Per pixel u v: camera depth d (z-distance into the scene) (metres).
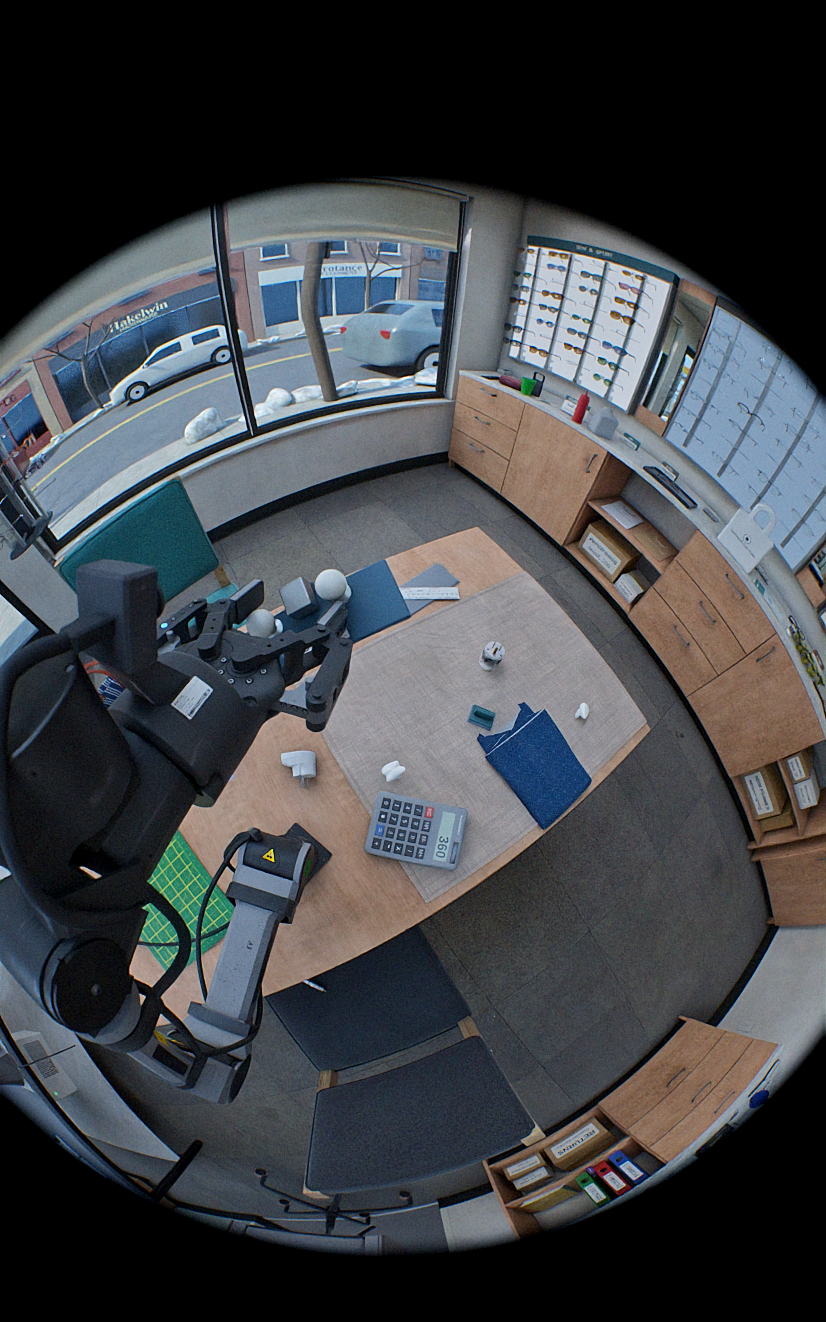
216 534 1.731
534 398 1.171
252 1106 0.719
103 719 0.090
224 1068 0.159
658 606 1.298
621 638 1.579
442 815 0.518
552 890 1.152
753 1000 0.559
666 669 1.482
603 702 0.613
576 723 0.595
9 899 0.060
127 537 0.661
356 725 0.586
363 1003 0.626
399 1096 0.383
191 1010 0.227
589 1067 0.791
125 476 2.308
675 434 0.821
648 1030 0.826
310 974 0.439
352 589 0.265
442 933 1.102
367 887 0.496
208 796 0.151
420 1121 0.294
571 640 0.659
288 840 0.397
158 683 0.120
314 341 1.840
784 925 0.742
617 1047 0.817
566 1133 0.533
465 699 0.607
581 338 0.716
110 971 0.080
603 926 1.081
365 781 0.554
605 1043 0.841
